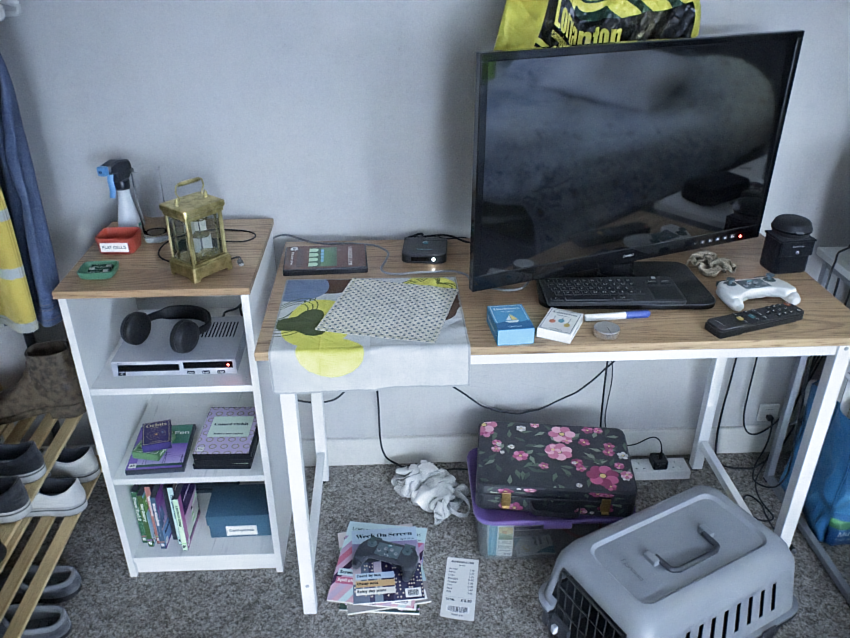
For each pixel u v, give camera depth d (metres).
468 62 1.724
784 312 1.483
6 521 1.545
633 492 1.807
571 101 1.378
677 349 1.434
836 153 1.867
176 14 1.647
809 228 1.636
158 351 1.667
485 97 1.306
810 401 1.996
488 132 1.341
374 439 2.209
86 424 2.155
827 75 1.773
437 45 1.703
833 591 1.826
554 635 1.654
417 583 1.831
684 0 1.574
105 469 1.710
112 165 1.653
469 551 1.947
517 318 1.439
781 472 2.215
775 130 1.605
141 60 1.689
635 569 1.514
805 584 1.846
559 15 1.461
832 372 1.500
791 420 2.263
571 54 1.333
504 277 1.496
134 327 1.656
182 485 1.831
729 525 1.621
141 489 1.817
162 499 1.848
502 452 1.939
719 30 1.714
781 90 1.561
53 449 1.763
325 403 2.157
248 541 1.899
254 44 1.684
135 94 1.724
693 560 1.517
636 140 1.474
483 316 1.518
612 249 1.575
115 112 1.741
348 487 2.164
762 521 2.037
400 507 2.091
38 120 1.742
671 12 1.574
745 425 2.264
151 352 1.664
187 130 1.769
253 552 1.866
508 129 1.353
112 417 1.738
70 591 1.801
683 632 1.430
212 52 1.688
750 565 1.517
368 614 1.773
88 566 1.903
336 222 1.895
